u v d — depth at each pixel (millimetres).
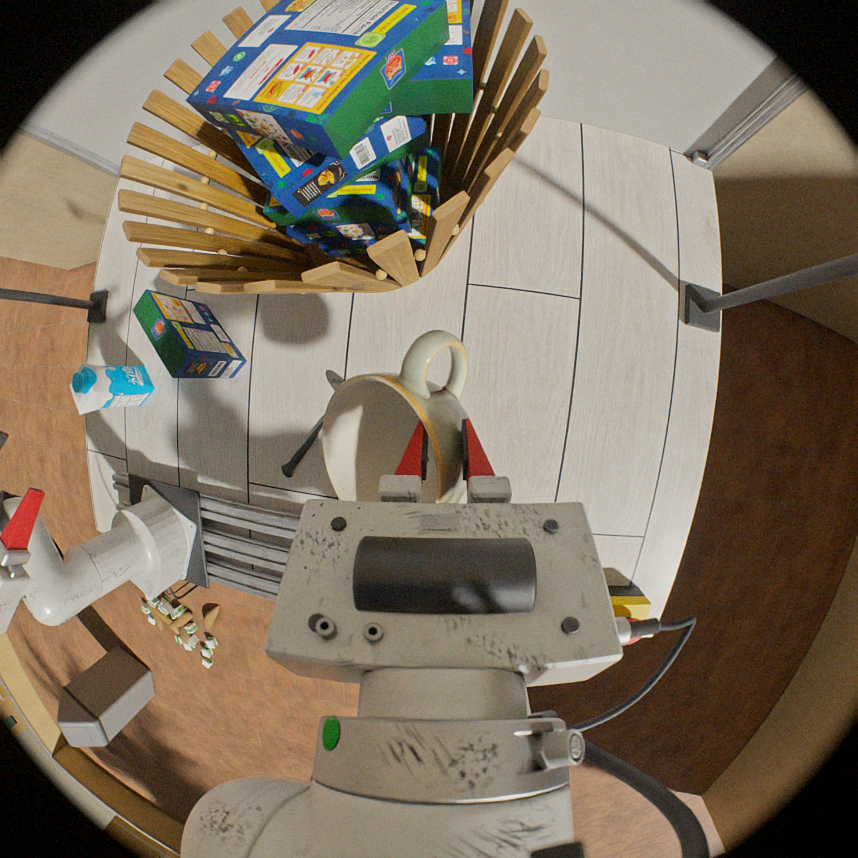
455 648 97
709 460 1225
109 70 193
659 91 268
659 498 449
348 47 127
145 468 530
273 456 497
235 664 1615
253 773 1829
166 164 450
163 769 2108
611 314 424
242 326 476
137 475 497
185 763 1977
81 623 1828
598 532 465
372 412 262
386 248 175
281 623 102
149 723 1928
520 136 162
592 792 1551
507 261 429
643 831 1631
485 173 164
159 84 265
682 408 429
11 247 854
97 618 1768
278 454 495
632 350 428
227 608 1553
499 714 78
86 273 1402
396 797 53
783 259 745
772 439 1175
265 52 130
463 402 460
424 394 192
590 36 218
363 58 128
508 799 54
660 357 424
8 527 131
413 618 105
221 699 1693
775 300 1065
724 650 1326
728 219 691
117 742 2193
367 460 269
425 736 63
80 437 1541
